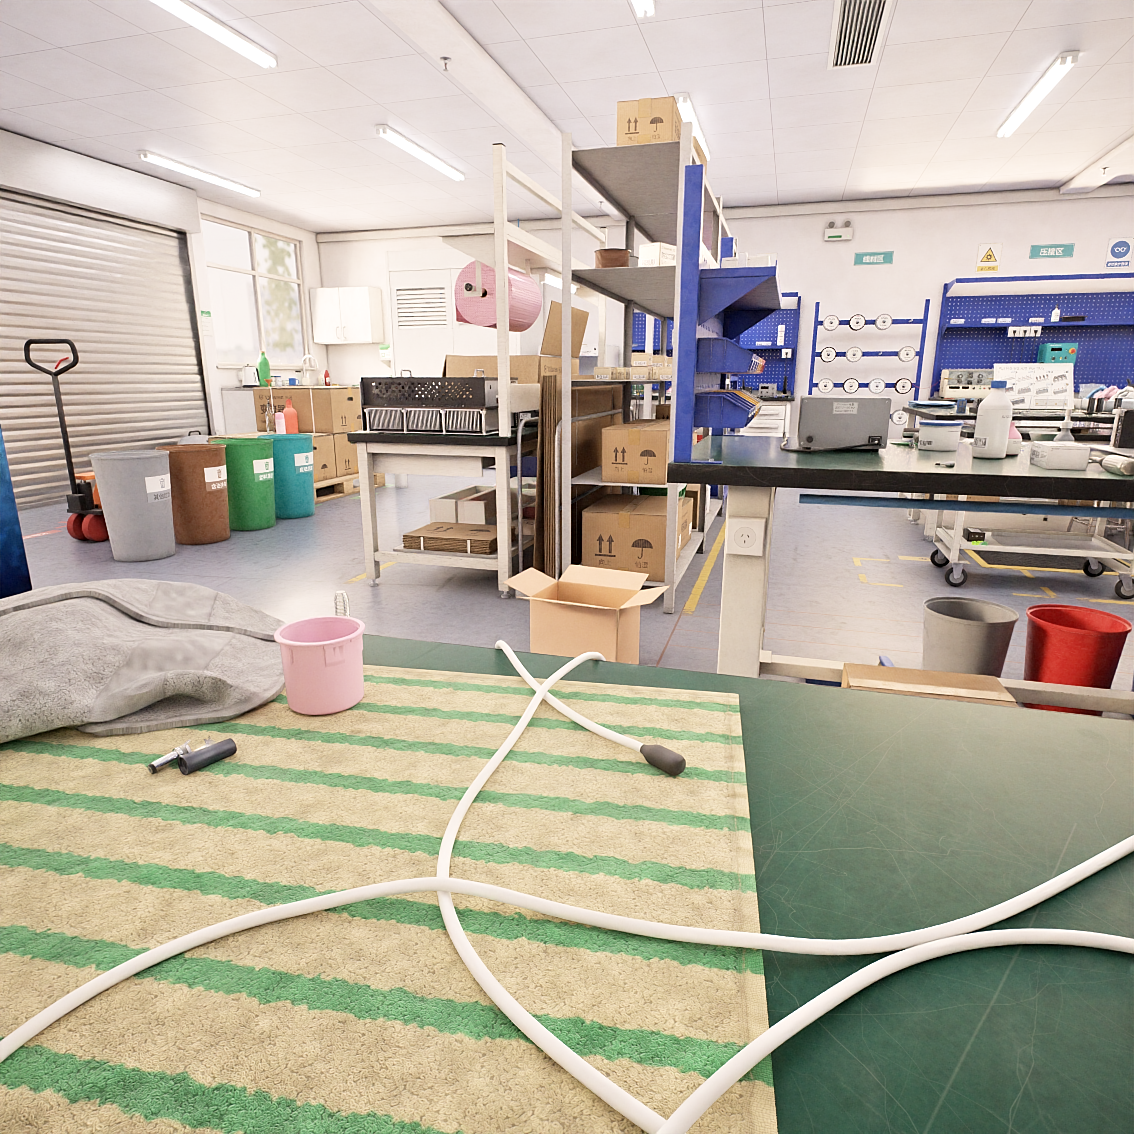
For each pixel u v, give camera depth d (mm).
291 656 399
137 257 6399
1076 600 3329
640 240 7756
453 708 420
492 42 3769
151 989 227
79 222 5868
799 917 263
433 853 292
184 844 297
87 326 5979
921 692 1808
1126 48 3825
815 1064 207
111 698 391
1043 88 4293
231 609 537
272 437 5325
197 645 455
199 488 4312
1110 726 407
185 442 6724
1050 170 6073
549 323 3995
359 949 243
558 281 4201
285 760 362
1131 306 6646
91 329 6015
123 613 480
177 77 4217
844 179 6359
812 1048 211
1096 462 1675
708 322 1945
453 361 4162
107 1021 216
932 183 6485
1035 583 3604
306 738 385
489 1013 218
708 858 289
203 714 402
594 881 276
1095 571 3703
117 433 6295
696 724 401
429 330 7861
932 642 2235
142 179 6189
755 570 1736
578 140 5325
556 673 444
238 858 289
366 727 397
